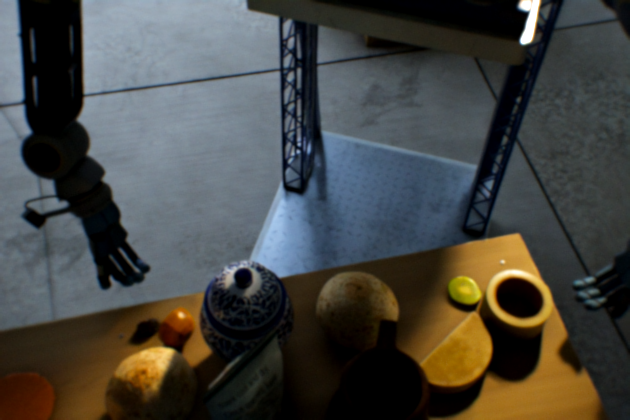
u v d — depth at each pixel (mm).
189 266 2236
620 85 2747
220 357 1041
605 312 2185
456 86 2725
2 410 1057
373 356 951
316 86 2015
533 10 1200
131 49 2791
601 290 1151
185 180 2431
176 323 1098
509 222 2367
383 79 2737
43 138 1041
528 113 2653
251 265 1011
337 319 1079
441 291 1204
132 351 1128
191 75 2720
